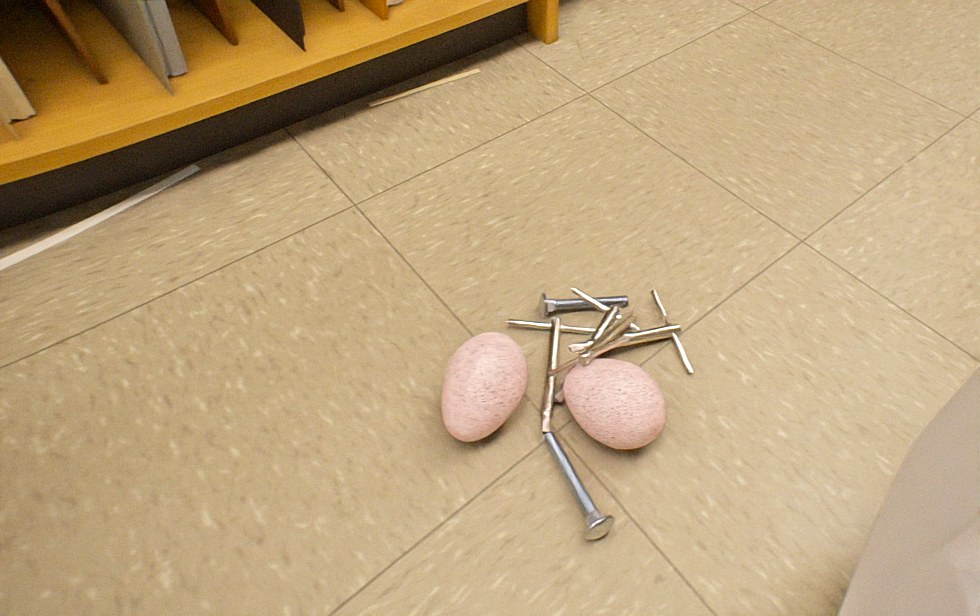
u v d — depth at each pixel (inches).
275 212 25.48
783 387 21.08
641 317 22.69
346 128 29.06
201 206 25.56
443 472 18.84
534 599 16.79
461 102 30.69
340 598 16.70
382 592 16.80
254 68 25.84
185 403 20.07
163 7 23.65
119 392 20.28
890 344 22.36
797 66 33.61
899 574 10.87
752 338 22.29
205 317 22.14
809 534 18.11
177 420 19.71
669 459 19.33
